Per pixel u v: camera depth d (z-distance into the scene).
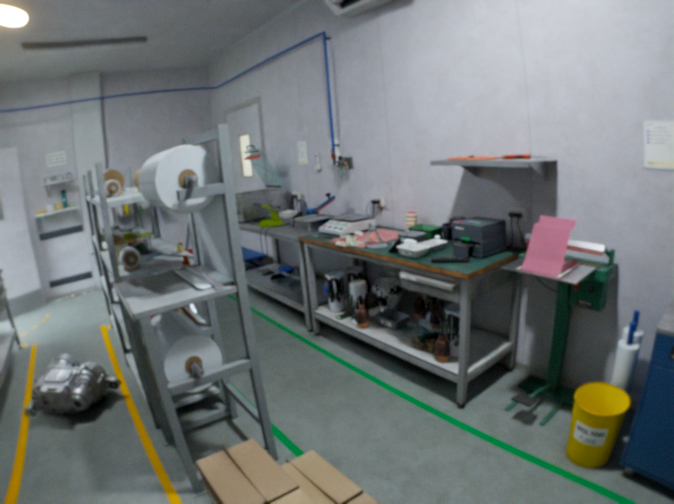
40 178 4.287
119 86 4.700
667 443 1.224
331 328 3.376
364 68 2.973
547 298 2.204
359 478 1.714
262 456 1.230
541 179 2.081
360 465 1.801
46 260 4.500
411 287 2.271
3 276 3.911
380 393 2.395
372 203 3.209
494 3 1.974
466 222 2.193
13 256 4.011
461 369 2.086
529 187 2.155
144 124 5.032
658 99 1.443
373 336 2.669
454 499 1.513
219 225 1.678
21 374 2.684
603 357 1.951
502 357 2.322
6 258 3.933
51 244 4.516
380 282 2.952
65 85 4.243
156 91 4.630
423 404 2.237
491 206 2.395
